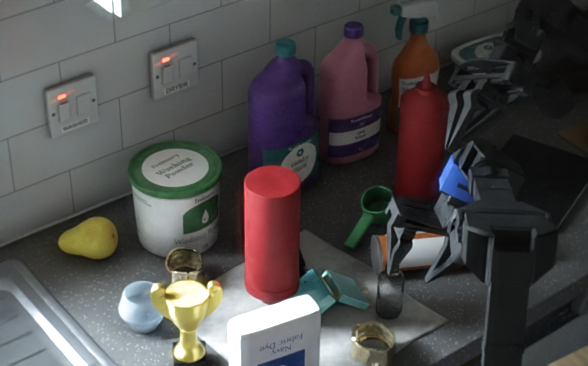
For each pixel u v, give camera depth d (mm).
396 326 1850
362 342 1821
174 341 1780
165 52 2003
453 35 2452
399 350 1808
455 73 1578
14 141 1914
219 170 1945
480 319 1866
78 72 1928
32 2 1813
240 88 2162
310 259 1977
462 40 2477
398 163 2077
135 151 2080
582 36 1517
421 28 2167
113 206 2084
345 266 1963
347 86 2098
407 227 1648
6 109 1876
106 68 1959
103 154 2040
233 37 2095
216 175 1934
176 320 1699
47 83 1901
